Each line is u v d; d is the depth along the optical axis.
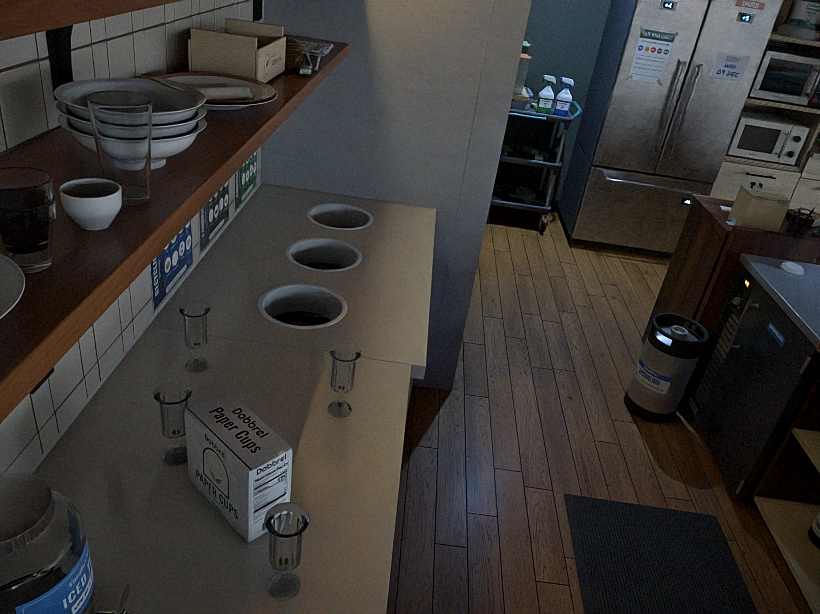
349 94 2.302
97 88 0.965
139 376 1.393
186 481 1.158
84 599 0.828
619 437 2.796
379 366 1.544
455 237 2.551
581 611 2.020
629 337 3.566
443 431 2.678
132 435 1.238
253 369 1.468
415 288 1.908
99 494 1.107
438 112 2.315
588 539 2.270
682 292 3.107
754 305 2.527
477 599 2.009
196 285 1.756
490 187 2.441
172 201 0.862
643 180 4.282
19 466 1.090
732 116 4.045
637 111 4.066
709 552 2.290
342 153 2.410
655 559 2.231
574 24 4.470
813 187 4.326
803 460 2.341
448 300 2.693
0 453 1.029
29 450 1.115
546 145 4.898
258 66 1.426
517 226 4.777
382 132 2.362
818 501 2.435
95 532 1.040
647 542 2.293
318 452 1.267
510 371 3.124
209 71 1.439
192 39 1.408
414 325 1.727
